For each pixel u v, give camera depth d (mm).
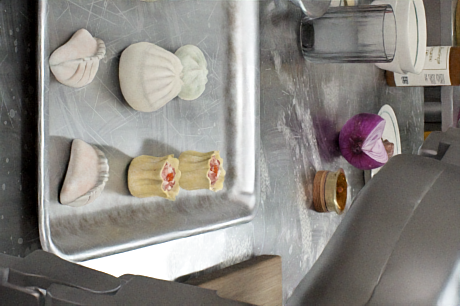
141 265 883
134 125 876
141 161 858
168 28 938
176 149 948
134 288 252
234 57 1068
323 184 1296
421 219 242
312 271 237
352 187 1460
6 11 711
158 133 916
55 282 250
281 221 1196
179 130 955
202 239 997
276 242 1180
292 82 1239
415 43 1547
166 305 245
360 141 1360
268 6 1172
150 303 245
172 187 869
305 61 1284
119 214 846
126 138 862
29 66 736
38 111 710
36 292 251
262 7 1155
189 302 249
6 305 252
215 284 962
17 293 251
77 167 766
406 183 258
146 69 834
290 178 1227
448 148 294
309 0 1205
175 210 935
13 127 716
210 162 937
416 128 1827
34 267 255
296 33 1256
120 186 851
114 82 846
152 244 853
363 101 1519
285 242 1207
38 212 708
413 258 232
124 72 837
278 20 1200
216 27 1036
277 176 1187
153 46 852
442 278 228
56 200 763
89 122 808
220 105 1041
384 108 1551
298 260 1248
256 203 1065
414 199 250
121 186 853
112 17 845
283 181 1205
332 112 1381
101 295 246
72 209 783
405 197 251
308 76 1294
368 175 1498
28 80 734
